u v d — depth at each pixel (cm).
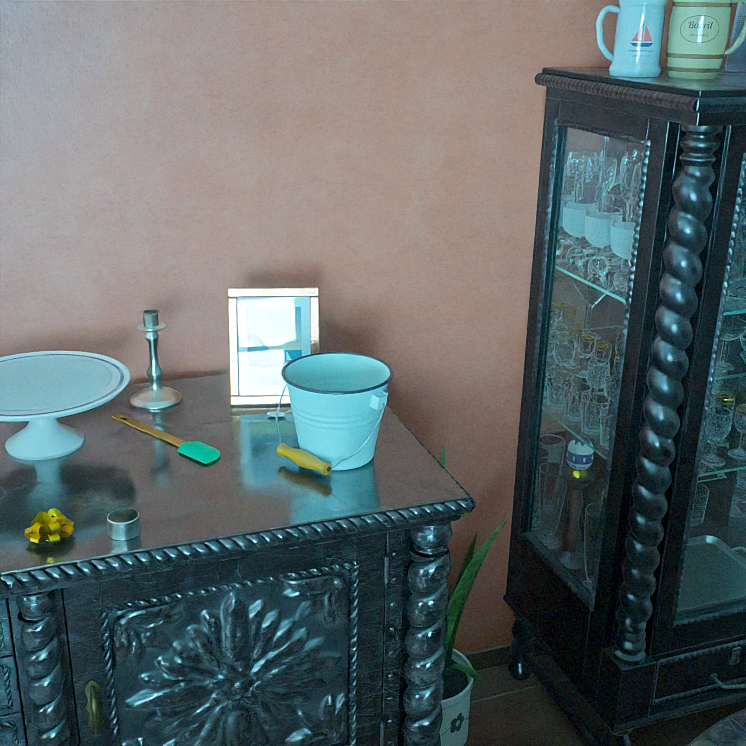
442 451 222.7
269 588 151.7
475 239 213.1
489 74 200.6
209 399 183.5
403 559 157.7
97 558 131.8
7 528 138.2
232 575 147.5
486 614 253.0
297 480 153.5
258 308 179.2
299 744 164.1
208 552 136.0
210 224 191.7
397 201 203.6
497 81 201.8
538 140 209.8
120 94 177.5
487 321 221.6
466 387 225.9
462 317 218.9
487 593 250.5
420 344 217.7
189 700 152.3
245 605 151.1
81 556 131.7
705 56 175.4
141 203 185.7
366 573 156.1
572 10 202.0
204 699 153.8
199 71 180.8
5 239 179.5
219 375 195.1
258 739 160.3
